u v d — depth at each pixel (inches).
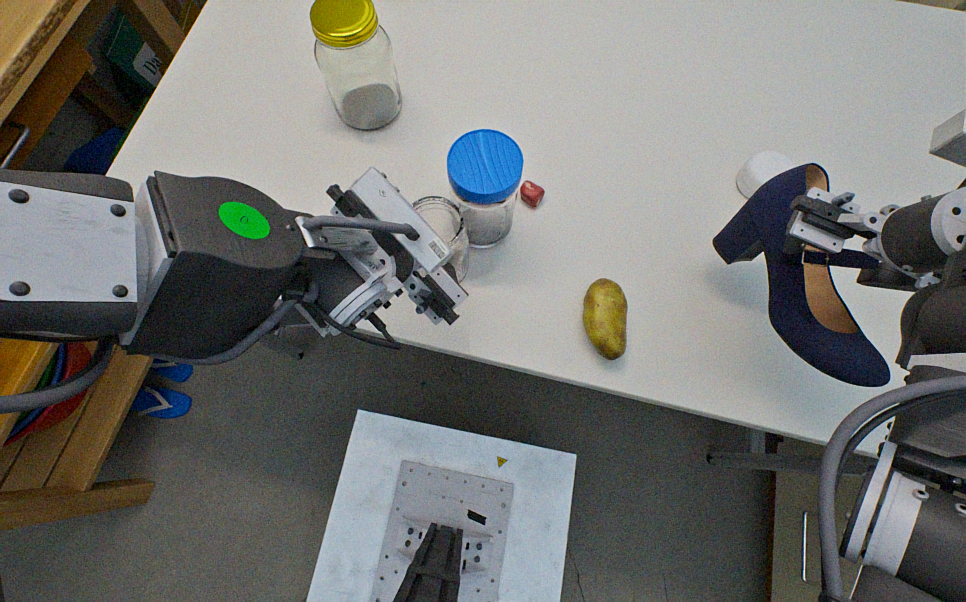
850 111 26.86
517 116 26.91
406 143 26.34
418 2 29.92
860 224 14.07
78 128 52.40
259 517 49.20
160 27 37.17
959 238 11.85
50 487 39.74
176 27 38.67
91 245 7.03
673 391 21.67
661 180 25.42
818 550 38.14
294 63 28.32
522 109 27.07
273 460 51.07
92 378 7.74
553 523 31.96
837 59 28.14
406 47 28.68
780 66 27.99
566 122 26.74
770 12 29.43
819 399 21.50
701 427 51.91
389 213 13.05
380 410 52.76
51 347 34.65
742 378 21.84
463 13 29.58
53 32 27.03
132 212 7.52
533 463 33.25
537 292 23.33
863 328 22.60
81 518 49.29
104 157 52.47
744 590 46.69
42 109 29.77
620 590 46.76
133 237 7.50
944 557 8.35
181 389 53.70
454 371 54.17
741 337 22.49
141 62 52.42
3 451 42.20
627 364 22.10
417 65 28.21
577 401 52.94
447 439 33.83
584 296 23.24
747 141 26.23
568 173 25.61
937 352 10.75
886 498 9.15
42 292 6.51
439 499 32.15
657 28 29.05
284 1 30.03
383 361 54.62
